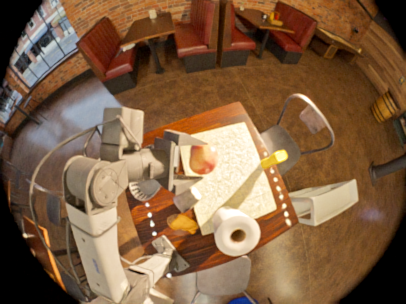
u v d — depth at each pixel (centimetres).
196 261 41.0
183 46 156.0
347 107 179.7
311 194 87.6
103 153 16.3
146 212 50.1
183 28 189.0
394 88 149.4
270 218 49.2
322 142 146.4
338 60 276.4
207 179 57.2
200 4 128.9
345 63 279.6
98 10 111.2
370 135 152.3
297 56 200.9
